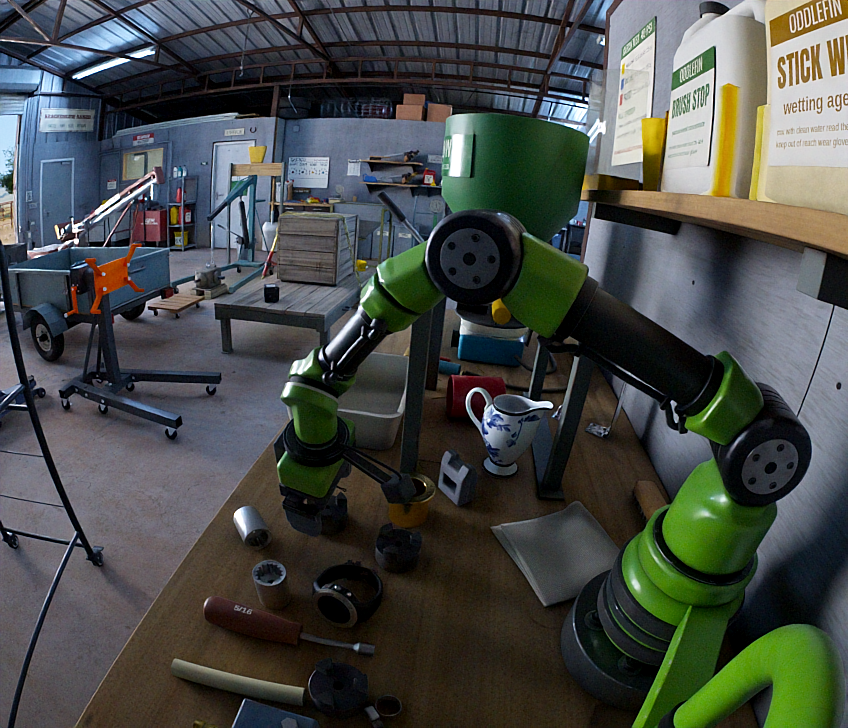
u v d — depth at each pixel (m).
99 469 1.692
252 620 0.352
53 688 0.660
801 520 0.315
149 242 7.239
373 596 0.435
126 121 7.423
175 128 6.621
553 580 0.464
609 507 0.608
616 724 0.283
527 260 0.273
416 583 0.460
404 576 0.468
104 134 6.876
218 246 7.499
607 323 0.271
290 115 6.642
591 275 1.334
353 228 3.845
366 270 6.329
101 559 1.192
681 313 0.692
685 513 0.292
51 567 1.090
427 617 0.415
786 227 0.185
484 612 0.426
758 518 0.249
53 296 2.508
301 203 6.790
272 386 2.745
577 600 0.393
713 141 0.325
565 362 1.156
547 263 0.272
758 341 0.454
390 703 0.312
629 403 0.895
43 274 2.449
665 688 0.204
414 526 0.547
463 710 0.310
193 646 0.326
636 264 0.939
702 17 0.360
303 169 7.133
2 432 1.695
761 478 0.241
